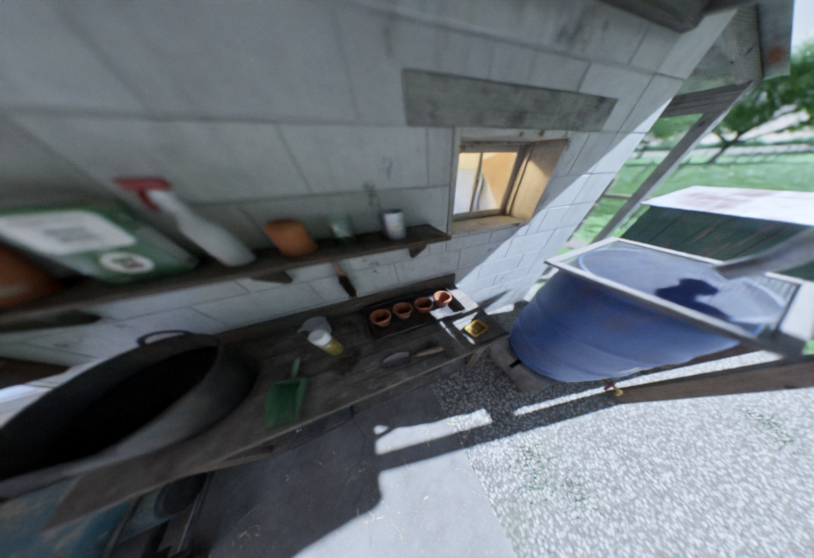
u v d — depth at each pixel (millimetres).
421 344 815
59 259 357
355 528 821
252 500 897
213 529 828
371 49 384
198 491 838
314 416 593
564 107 629
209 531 824
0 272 343
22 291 367
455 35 415
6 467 379
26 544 550
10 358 542
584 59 552
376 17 358
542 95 574
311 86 389
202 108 357
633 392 1102
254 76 354
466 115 535
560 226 1214
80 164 351
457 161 626
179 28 295
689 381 857
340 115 438
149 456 520
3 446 399
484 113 549
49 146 326
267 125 405
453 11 388
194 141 383
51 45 269
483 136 601
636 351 590
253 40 326
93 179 371
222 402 555
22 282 364
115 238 370
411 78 436
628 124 798
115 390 552
